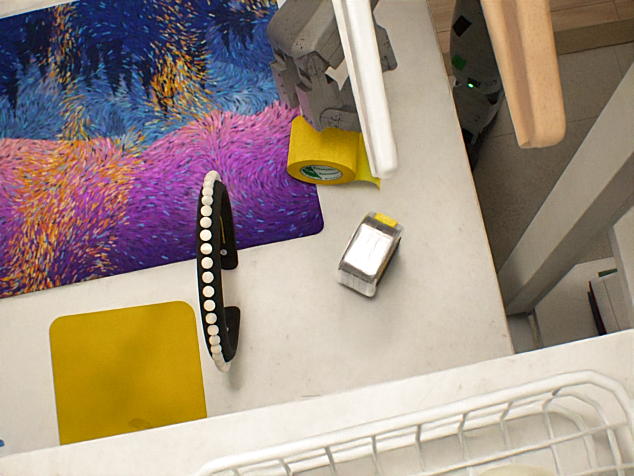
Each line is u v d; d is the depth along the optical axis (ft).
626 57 6.361
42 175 3.192
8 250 3.148
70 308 3.121
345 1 1.256
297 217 3.139
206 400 3.053
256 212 3.146
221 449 1.761
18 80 3.259
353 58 1.317
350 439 1.520
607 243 6.131
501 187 6.220
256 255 3.135
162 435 1.769
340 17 1.461
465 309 3.081
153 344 3.078
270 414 1.770
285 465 1.656
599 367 1.767
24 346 3.102
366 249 2.926
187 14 3.283
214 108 3.217
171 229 3.144
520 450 1.725
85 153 3.202
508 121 6.301
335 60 2.761
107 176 3.184
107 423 3.035
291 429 1.764
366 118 1.312
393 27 3.267
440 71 3.232
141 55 3.260
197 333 3.093
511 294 3.311
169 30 3.274
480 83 4.689
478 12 4.159
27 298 3.131
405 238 3.130
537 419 1.753
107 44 3.272
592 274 3.618
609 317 3.386
